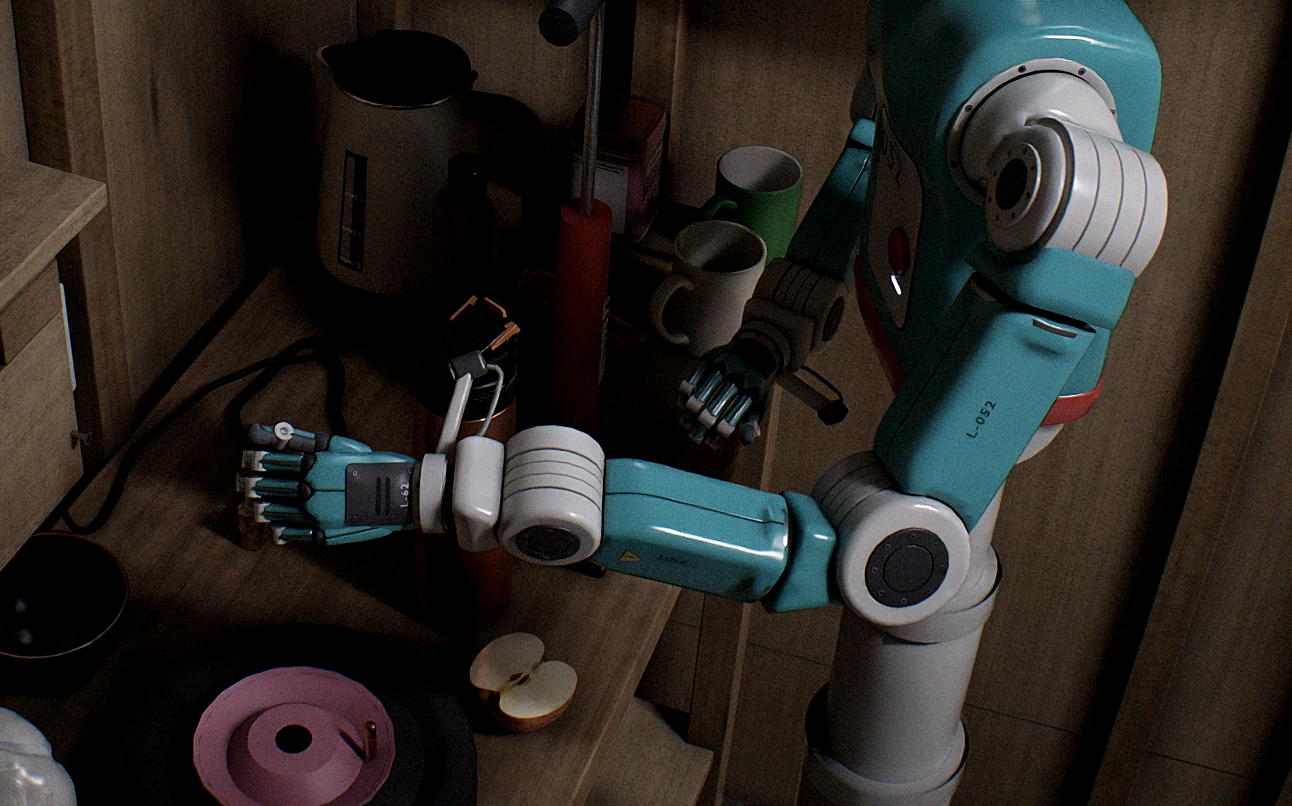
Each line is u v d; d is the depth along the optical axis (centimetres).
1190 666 192.9
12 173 104.8
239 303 175.9
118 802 114.1
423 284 162.8
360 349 161.4
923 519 103.3
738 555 102.6
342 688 122.2
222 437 150.8
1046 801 209.4
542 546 101.3
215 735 118.4
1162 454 182.2
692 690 204.5
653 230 178.6
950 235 114.1
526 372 159.8
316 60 181.4
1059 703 201.8
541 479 100.9
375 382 157.7
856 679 140.9
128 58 146.8
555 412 143.0
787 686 215.3
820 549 103.7
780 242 171.1
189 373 157.5
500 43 188.5
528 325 165.4
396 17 187.0
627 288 170.6
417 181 158.7
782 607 104.3
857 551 103.1
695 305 159.3
